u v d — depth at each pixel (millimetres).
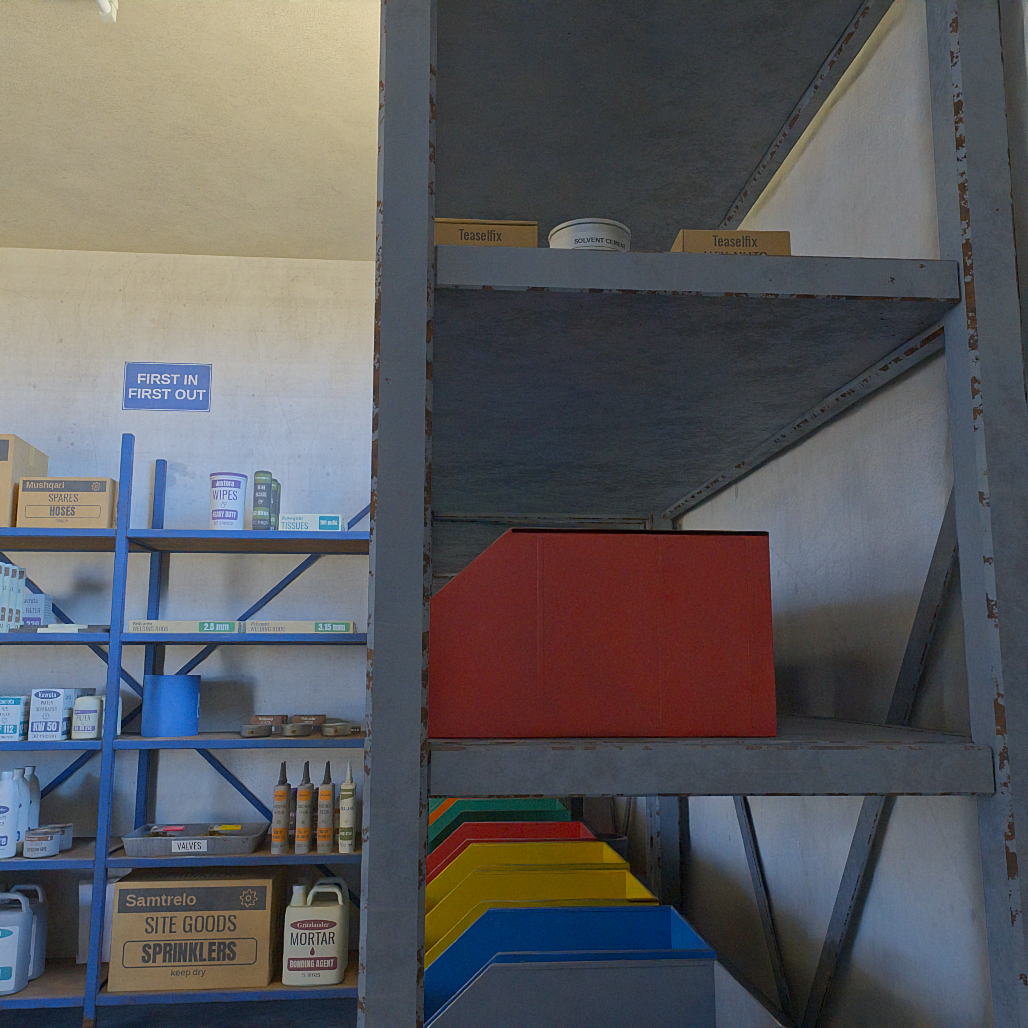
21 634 3328
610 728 621
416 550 574
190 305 4025
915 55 808
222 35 2669
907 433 809
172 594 3849
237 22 2615
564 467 1182
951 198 648
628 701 625
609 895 1085
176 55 2756
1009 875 576
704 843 1390
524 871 1080
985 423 613
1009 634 594
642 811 1797
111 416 3934
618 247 757
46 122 3095
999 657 592
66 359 3954
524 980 734
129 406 3941
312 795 3413
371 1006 536
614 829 2013
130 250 4020
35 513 3427
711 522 1373
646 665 629
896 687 791
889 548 838
